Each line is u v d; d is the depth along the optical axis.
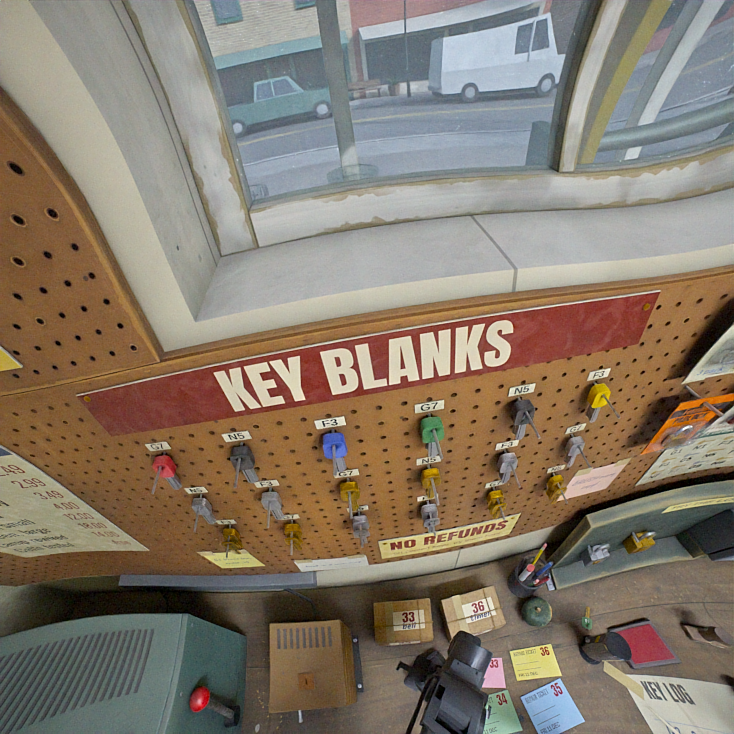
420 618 0.753
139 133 0.233
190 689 0.550
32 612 0.825
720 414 0.385
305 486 0.484
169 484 0.462
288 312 0.321
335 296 0.315
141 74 0.245
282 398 0.360
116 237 0.250
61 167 0.204
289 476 0.463
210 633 0.658
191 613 0.873
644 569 0.790
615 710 0.640
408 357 0.339
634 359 0.381
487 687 0.682
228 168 0.331
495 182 0.365
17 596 0.800
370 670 0.742
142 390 0.335
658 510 0.633
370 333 0.320
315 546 0.638
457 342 0.331
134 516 0.530
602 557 0.714
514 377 0.375
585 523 0.648
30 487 0.449
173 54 0.259
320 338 0.319
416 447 0.443
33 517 0.515
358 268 0.337
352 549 0.662
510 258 0.322
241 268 0.373
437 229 0.375
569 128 0.326
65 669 0.560
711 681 0.662
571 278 0.318
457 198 0.377
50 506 0.493
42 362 0.299
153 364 0.318
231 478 0.458
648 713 0.637
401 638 0.726
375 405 0.384
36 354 0.292
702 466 0.630
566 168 0.356
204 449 0.412
